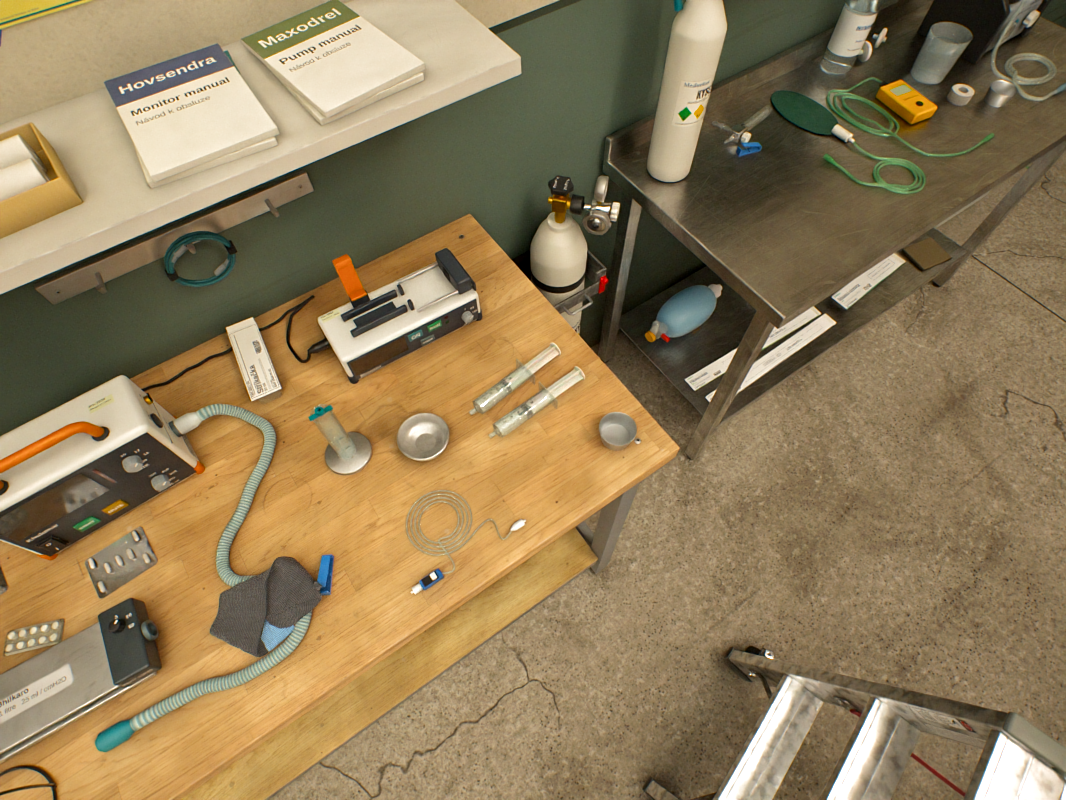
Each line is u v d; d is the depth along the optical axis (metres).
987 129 1.462
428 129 1.096
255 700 0.842
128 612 0.856
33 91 0.727
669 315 1.871
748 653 1.552
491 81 0.787
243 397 1.089
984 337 2.193
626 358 2.169
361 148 1.044
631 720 1.595
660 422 2.037
